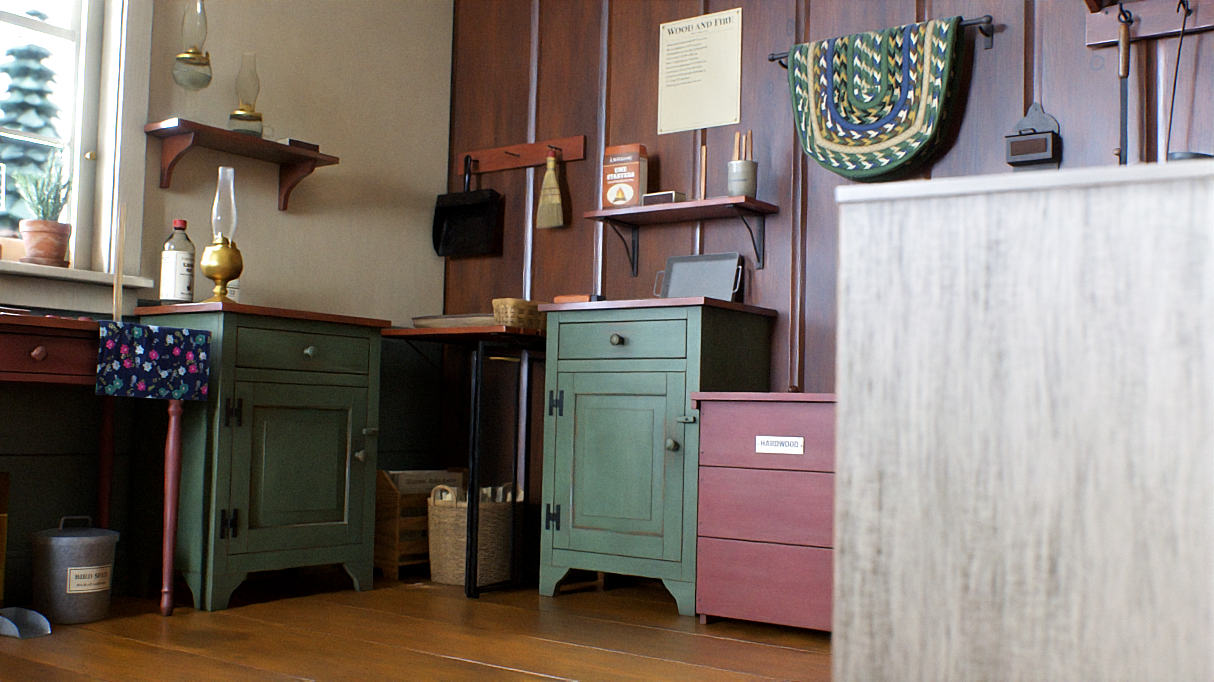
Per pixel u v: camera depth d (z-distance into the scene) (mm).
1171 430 1163
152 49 3430
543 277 4102
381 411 4124
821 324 3470
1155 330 1176
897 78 3246
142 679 2294
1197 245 1162
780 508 2953
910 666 1275
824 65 3381
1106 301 1200
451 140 4412
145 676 2320
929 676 1264
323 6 3939
